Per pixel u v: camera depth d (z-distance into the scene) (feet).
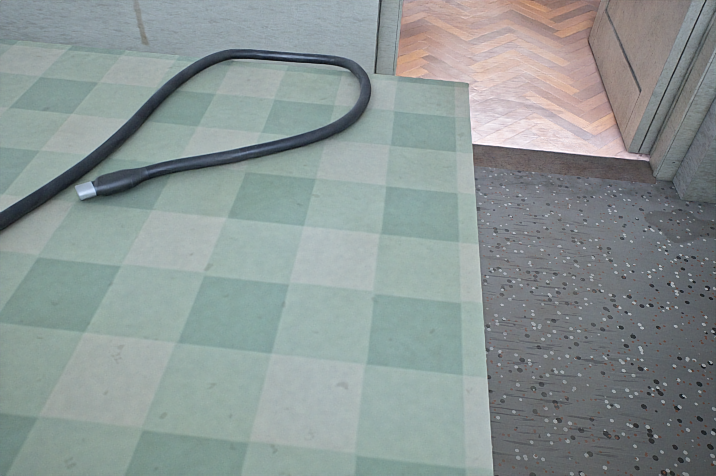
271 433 0.735
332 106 1.298
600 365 4.267
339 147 1.187
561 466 3.698
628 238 5.276
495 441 3.797
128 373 0.787
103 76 1.341
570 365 4.253
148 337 0.831
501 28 8.374
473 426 0.756
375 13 4.792
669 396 4.107
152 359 0.805
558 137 6.408
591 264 5.013
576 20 8.700
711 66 5.098
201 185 1.078
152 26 5.057
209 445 0.720
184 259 0.943
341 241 0.990
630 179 5.901
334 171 1.129
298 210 1.042
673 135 5.578
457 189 1.107
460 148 1.205
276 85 1.351
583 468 3.695
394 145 1.201
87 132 1.181
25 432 0.720
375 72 5.512
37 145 1.141
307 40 5.005
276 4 4.823
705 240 5.308
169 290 0.895
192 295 0.890
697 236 5.342
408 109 1.304
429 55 7.654
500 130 6.451
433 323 0.874
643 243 5.238
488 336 4.406
